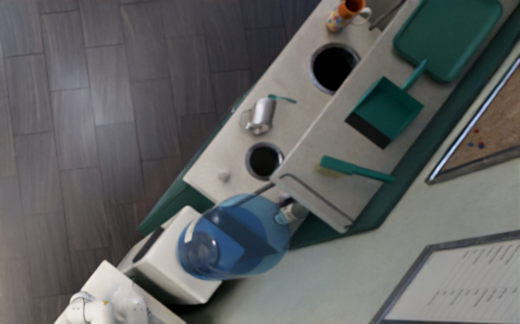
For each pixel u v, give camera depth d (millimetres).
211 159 1475
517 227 683
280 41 2488
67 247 2424
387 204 1049
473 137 935
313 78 1487
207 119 2464
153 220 2088
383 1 1493
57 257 2421
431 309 712
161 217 1978
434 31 1155
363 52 1495
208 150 1476
